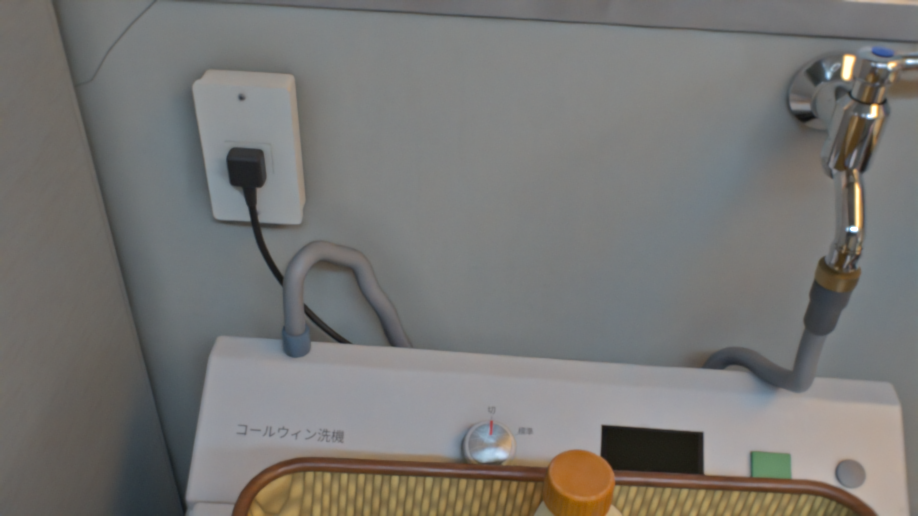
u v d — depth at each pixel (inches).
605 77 26.15
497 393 28.54
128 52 26.66
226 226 30.39
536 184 28.56
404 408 28.42
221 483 27.77
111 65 26.96
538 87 26.49
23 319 24.86
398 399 28.51
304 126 27.81
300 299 27.90
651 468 27.74
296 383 28.70
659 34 25.25
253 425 28.30
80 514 29.27
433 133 27.67
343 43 26.04
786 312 31.09
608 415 28.30
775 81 25.89
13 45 23.42
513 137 27.57
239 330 33.32
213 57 26.58
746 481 21.10
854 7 24.22
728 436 28.06
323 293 31.94
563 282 30.92
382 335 33.00
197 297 32.45
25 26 23.93
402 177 28.73
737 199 28.41
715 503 21.50
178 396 35.75
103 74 27.16
